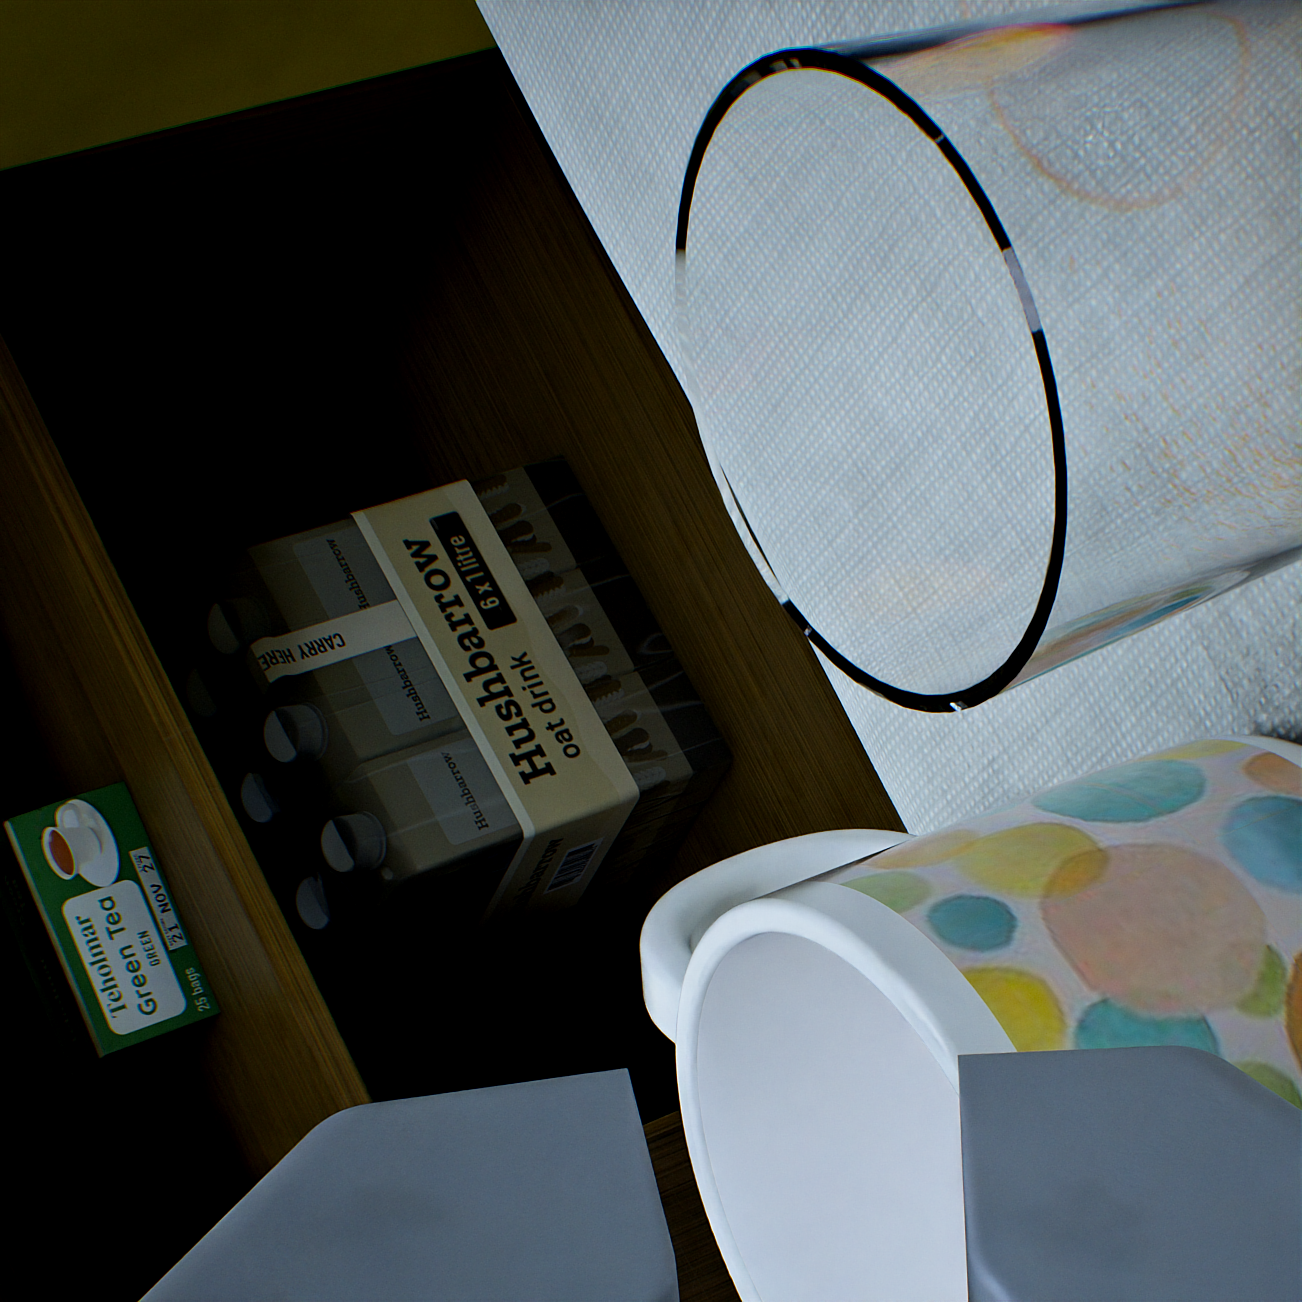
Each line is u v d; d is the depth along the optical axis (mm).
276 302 2099
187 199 1929
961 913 431
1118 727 521
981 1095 165
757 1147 487
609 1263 150
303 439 2305
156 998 1792
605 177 594
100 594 1764
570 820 1926
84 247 1923
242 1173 1863
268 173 1945
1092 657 520
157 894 1805
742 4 542
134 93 1304
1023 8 483
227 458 2275
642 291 596
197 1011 1800
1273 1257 147
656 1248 151
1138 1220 151
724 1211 485
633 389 1936
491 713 1936
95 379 2079
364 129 1951
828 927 431
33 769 1938
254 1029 1772
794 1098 489
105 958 1786
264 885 1735
